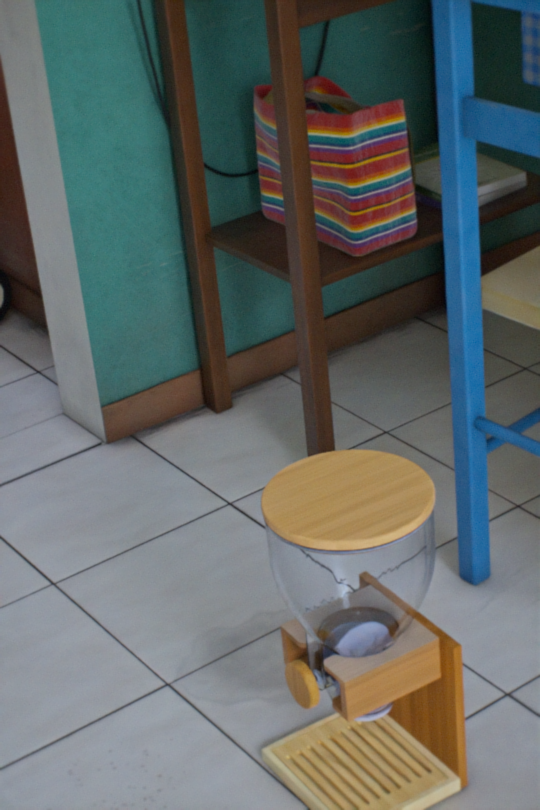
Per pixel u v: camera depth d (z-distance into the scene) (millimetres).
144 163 2575
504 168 2673
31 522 2524
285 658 1892
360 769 1923
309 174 2328
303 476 1799
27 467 2677
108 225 2576
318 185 2497
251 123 2671
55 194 2540
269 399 2807
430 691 1884
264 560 2370
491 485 2492
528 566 2294
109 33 2456
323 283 2436
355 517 1715
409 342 2949
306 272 2389
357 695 1788
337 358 2919
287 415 2750
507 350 2884
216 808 1917
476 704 2040
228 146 2660
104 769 1997
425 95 2873
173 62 2479
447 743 1890
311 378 2470
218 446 2679
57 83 2434
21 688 2156
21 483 2632
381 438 2652
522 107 3025
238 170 2689
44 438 2759
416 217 2605
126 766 1998
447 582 2278
